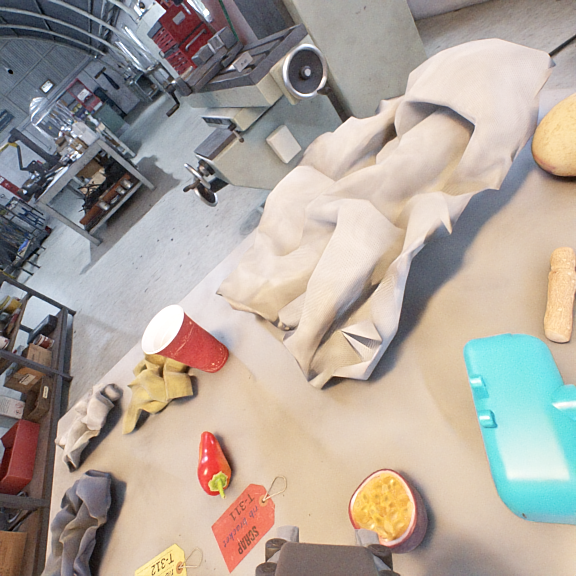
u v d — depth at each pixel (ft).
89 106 38.897
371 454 1.069
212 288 2.198
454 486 0.902
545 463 0.613
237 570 1.102
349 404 1.208
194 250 8.705
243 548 1.130
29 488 6.019
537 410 0.659
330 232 1.613
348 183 1.503
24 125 45.431
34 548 5.000
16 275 23.597
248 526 1.163
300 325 1.284
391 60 4.951
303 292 1.565
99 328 9.442
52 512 1.842
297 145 4.996
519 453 0.641
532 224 1.192
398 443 1.042
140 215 13.568
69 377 8.568
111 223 15.701
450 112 1.345
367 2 4.442
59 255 18.624
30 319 14.452
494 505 0.835
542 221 1.177
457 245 1.322
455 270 1.266
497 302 1.110
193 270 8.100
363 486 0.934
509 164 1.178
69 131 21.813
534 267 1.105
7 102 44.241
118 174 16.930
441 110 1.378
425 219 1.104
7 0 28.341
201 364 1.630
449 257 1.312
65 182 13.139
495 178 1.223
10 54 42.274
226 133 4.967
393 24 4.714
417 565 0.855
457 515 0.865
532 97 1.203
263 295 1.570
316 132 5.188
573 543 0.729
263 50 3.677
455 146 1.324
